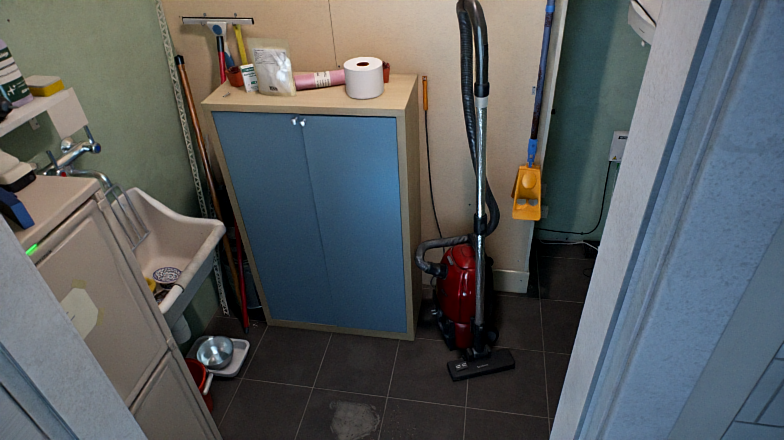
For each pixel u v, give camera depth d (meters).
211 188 2.145
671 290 0.399
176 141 2.043
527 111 1.892
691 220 0.358
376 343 2.242
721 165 0.329
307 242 1.991
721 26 0.316
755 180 0.331
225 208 2.269
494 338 2.146
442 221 2.279
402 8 1.746
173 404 1.511
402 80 1.756
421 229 2.329
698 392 0.487
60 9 1.454
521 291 2.437
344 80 1.726
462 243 2.109
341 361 2.173
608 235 0.513
